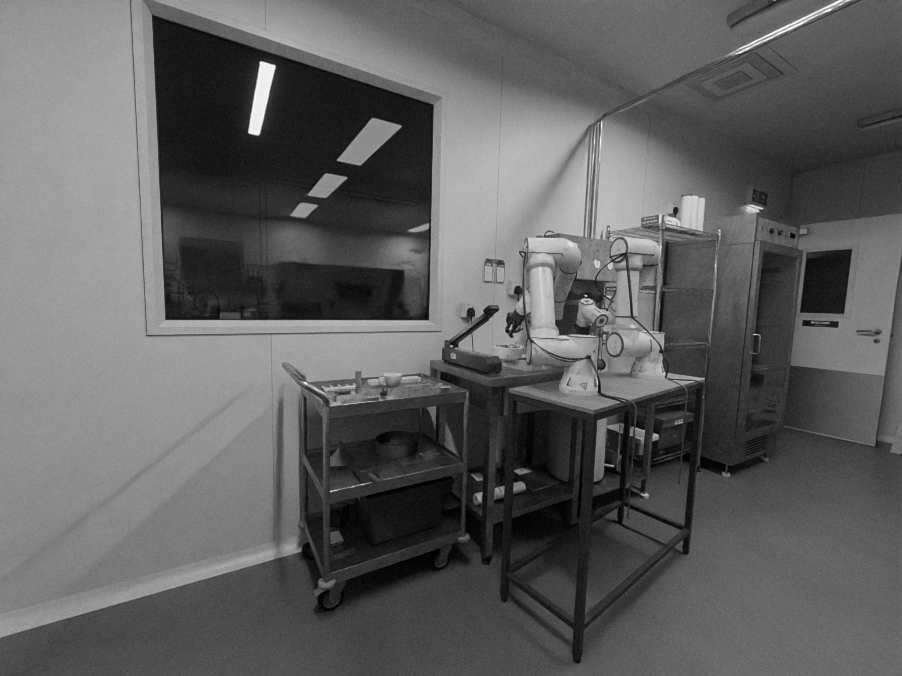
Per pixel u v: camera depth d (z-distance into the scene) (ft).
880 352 11.321
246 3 5.155
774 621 4.927
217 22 5.005
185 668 4.098
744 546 6.480
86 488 4.800
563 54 7.647
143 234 4.826
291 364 5.876
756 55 7.470
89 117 4.496
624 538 6.616
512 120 7.494
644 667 4.248
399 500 5.367
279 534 6.026
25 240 4.329
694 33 6.970
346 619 4.782
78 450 4.728
